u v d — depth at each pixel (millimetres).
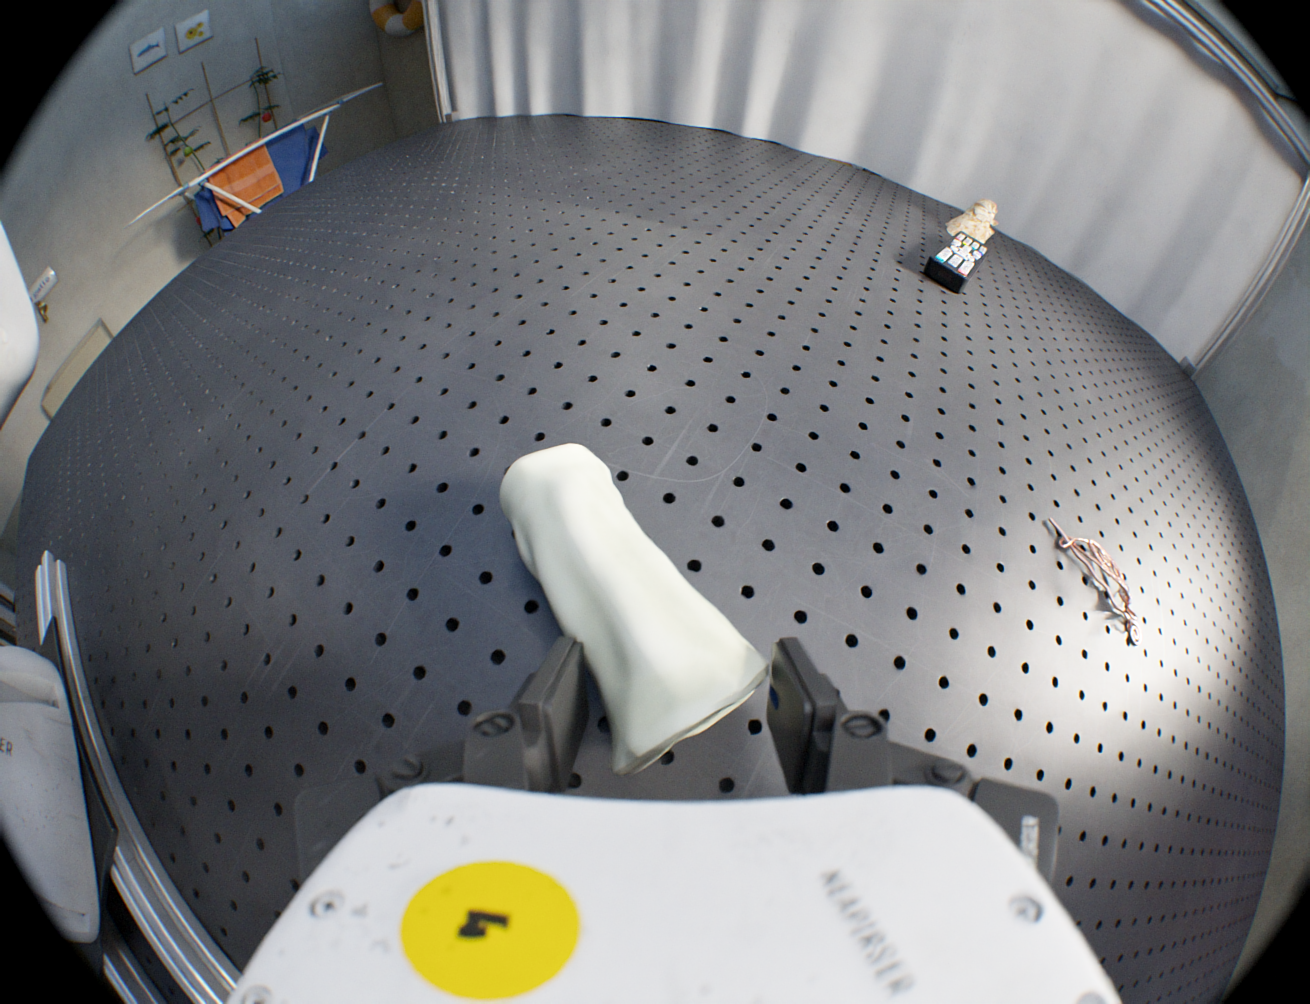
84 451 190
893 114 484
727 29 469
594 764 139
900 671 162
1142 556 199
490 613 166
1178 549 204
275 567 165
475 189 422
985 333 313
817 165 553
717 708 99
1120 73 179
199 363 252
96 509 160
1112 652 162
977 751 141
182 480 185
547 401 228
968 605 178
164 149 608
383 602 164
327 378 236
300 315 280
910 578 185
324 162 1594
